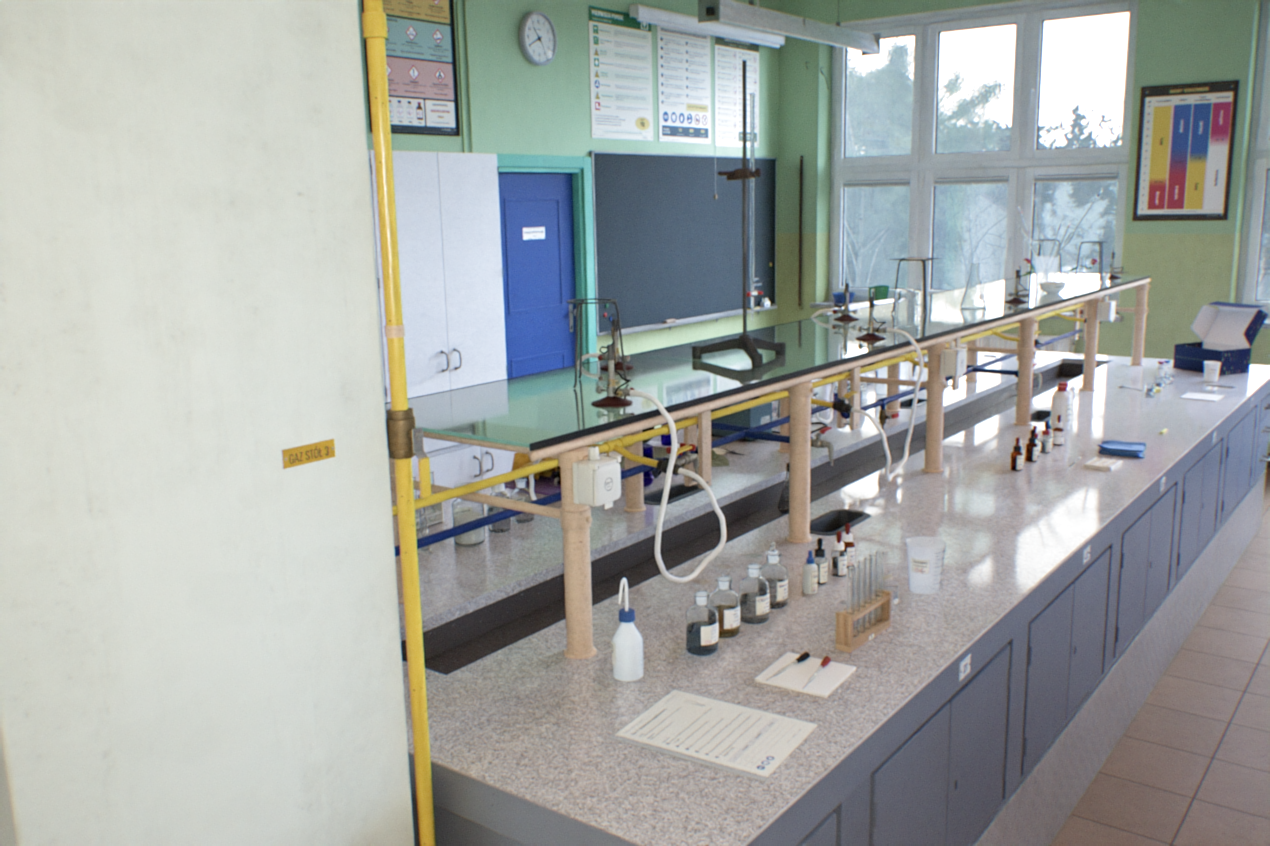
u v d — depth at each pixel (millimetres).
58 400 1305
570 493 2235
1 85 1220
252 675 1561
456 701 2113
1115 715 3635
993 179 8265
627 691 2141
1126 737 3745
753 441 4319
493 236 6037
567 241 7155
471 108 6275
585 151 7128
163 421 1414
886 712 2033
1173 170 7341
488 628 2713
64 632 1340
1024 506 3349
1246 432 5273
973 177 8370
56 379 1301
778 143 9043
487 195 5968
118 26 1316
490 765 1870
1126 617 3614
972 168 8357
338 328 1617
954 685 2281
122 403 1368
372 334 1669
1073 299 4920
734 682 2172
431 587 2745
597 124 7189
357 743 1729
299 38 1515
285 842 1637
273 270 1520
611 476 2208
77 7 1276
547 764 1869
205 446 1465
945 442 4234
